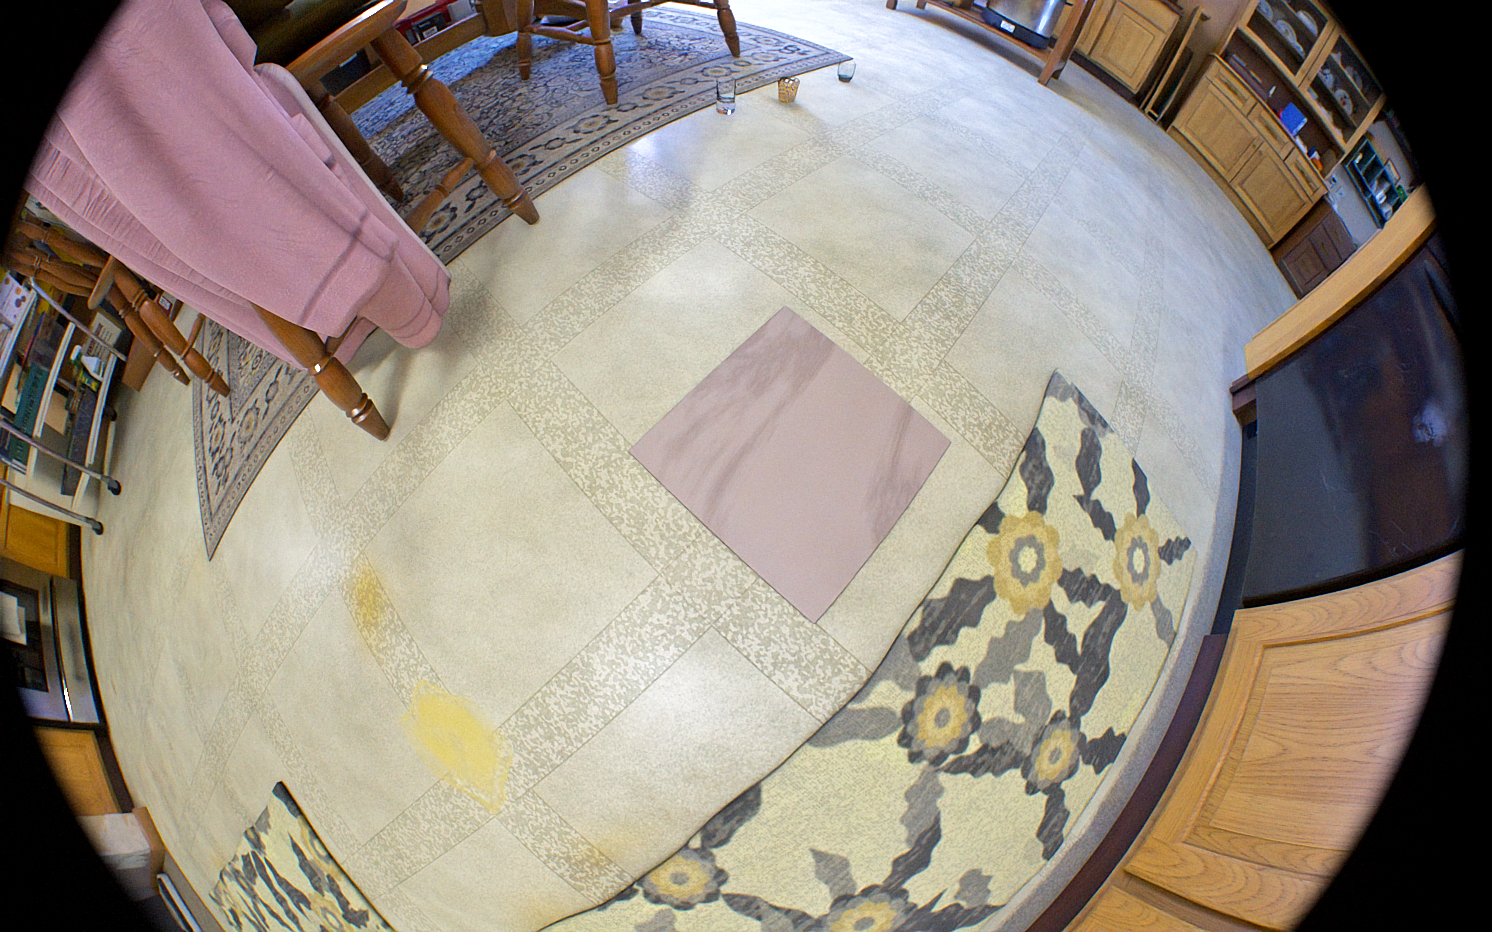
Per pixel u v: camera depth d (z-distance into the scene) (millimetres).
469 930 252
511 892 293
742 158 678
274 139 136
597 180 655
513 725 381
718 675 411
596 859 326
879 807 347
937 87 873
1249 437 488
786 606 436
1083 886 237
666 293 566
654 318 551
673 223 613
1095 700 372
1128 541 444
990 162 735
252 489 453
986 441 502
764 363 526
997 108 868
